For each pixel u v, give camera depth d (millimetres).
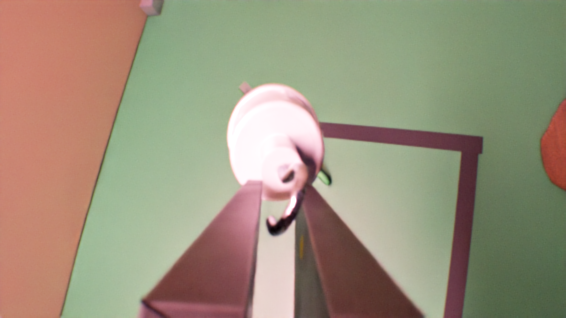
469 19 457
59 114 505
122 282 516
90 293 529
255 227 104
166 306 65
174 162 543
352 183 450
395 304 71
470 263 385
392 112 457
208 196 509
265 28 555
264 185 169
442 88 445
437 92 446
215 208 501
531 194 382
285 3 556
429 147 431
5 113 433
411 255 407
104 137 588
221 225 104
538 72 412
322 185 461
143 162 561
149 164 556
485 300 370
